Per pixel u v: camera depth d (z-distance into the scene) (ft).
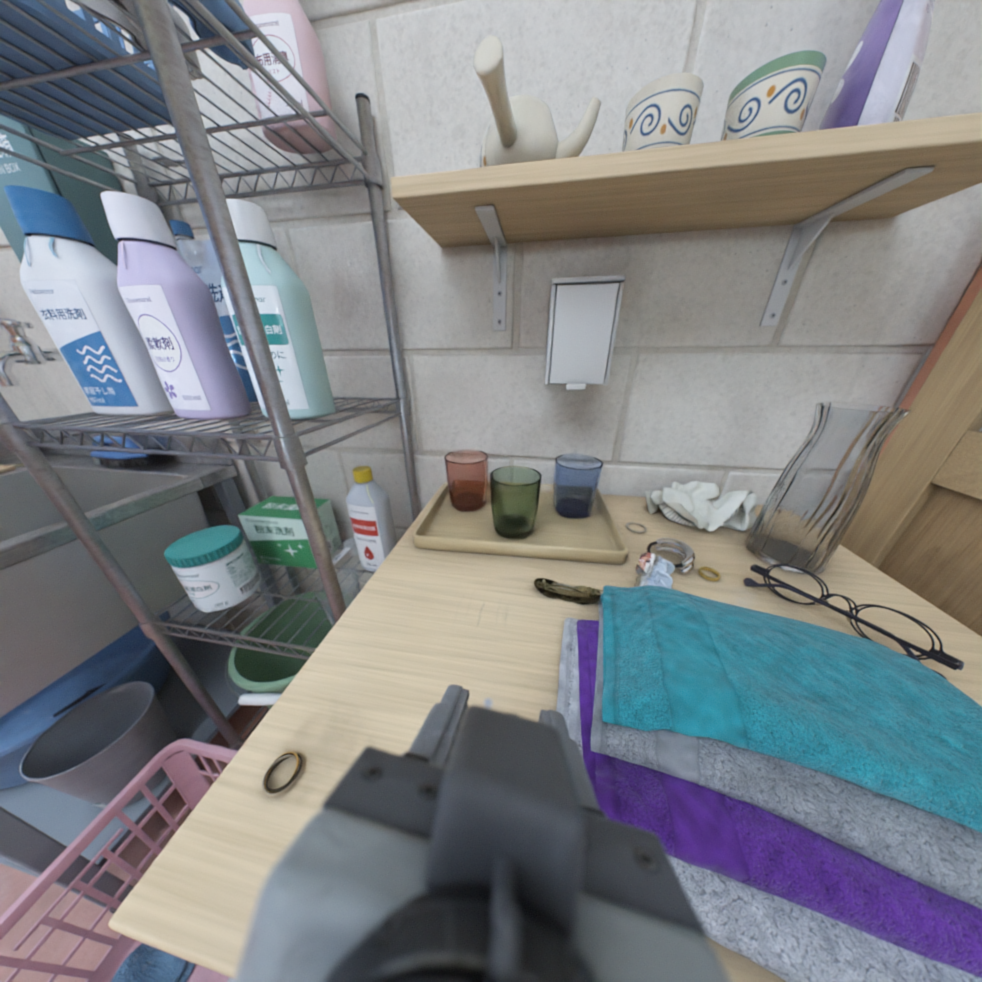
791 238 1.281
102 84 1.005
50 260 1.108
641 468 1.834
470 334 1.677
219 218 0.750
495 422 1.870
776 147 0.830
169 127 1.512
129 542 1.833
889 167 0.872
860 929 0.419
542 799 0.167
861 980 0.401
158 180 1.551
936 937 0.398
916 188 0.987
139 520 1.869
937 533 1.242
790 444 1.632
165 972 1.653
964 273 1.245
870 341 1.390
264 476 2.391
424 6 1.202
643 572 1.109
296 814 0.589
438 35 1.220
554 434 1.836
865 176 0.917
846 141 0.804
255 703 1.914
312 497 1.124
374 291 1.670
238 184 1.511
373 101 1.337
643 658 0.704
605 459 1.846
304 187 1.461
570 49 1.174
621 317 1.522
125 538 1.813
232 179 1.560
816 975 0.406
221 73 1.387
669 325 1.500
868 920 0.413
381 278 1.556
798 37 1.070
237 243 0.793
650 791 0.532
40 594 1.513
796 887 0.433
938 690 0.603
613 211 1.135
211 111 1.454
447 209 1.111
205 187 0.721
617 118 1.230
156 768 1.902
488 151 1.054
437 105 1.308
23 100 1.066
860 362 1.430
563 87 1.220
